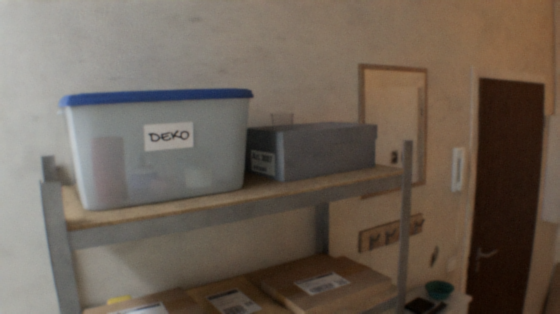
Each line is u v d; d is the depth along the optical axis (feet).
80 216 2.253
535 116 7.836
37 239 3.106
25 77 2.935
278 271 4.274
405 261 3.667
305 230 4.714
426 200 5.976
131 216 2.268
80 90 3.204
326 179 3.234
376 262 5.486
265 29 4.140
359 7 4.831
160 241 3.747
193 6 3.680
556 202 8.488
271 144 3.227
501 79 6.810
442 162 6.111
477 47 6.423
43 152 3.082
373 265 5.458
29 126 2.996
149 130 2.441
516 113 7.273
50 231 1.981
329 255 4.685
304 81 4.484
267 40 4.168
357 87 4.936
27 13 2.875
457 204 6.498
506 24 6.983
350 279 3.774
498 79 6.741
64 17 3.050
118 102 2.280
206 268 4.048
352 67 4.859
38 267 3.123
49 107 3.074
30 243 3.073
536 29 7.812
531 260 8.732
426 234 6.080
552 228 9.469
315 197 2.978
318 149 3.323
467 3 6.164
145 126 2.422
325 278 3.809
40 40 2.966
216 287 3.780
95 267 3.413
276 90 4.295
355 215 5.146
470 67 6.338
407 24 5.354
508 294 8.069
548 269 9.729
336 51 4.695
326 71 4.642
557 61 8.351
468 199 6.622
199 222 2.484
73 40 3.119
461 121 6.312
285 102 4.374
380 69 5.052
